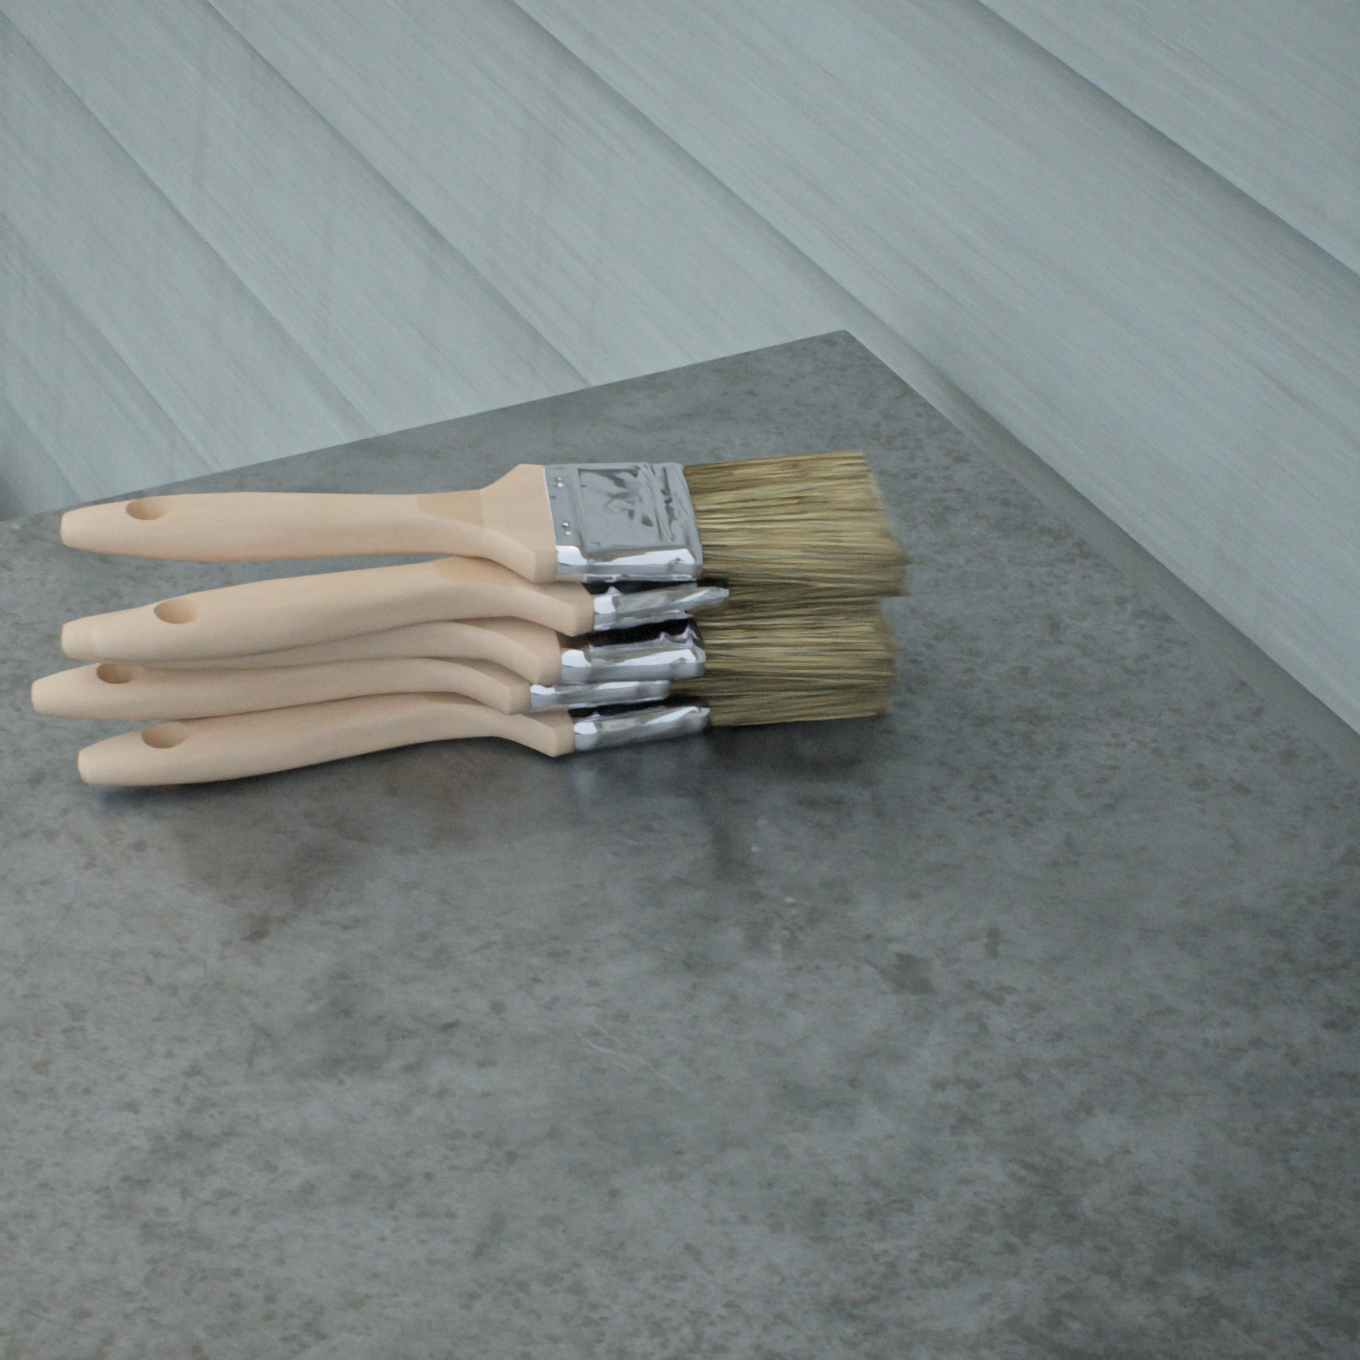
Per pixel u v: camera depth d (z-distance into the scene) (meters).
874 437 1.418
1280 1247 1.059
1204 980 1.156
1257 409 1.308
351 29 1.964
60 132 2.464
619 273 1.742
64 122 2.455
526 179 1.811
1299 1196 1.077
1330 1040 1.133
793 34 1.544
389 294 2.008
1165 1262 1.054
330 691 1.236
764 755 1.250
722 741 1.256
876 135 1.499
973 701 1.277
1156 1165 1.087
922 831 1.216
